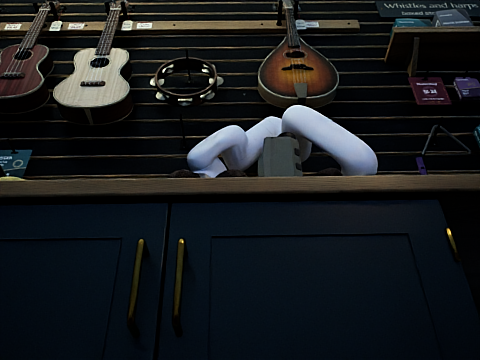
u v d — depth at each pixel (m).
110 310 0.567
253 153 1.190
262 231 0.639
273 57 1.511
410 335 0.551
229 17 1.818
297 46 1.534
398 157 1.374
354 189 0.669
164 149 1.390
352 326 0.557
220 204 0.667
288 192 0.667
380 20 1.810
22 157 1.301
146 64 1.637
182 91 1.550
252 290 0.585
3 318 0.562
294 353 0.537
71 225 0.644
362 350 0.540
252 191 0.667
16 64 1.469
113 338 0.547
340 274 0.599
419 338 0.549
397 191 0.670
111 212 0.657
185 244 0.595
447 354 0.537
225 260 0.611
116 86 1.397
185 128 1.444
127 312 0.527
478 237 0.779
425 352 0.539
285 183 0.675
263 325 0.557
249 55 1.671
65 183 0.674
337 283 0.592
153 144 1.403
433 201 0.671
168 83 1.575
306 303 0.575
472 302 0.576
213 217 0.653
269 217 0.653
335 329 0.555
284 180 0.679
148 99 1.526
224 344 0.543
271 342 0.545
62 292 0.583
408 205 0.667
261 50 1.689
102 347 0.541
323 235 0.634
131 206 0.664
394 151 1.389
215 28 1.735
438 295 0.582
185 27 1.738
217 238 0.632
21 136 1.421
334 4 1.878
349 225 0.645
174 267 0.605
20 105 1.397
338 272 0.601
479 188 0.672
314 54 1.522
